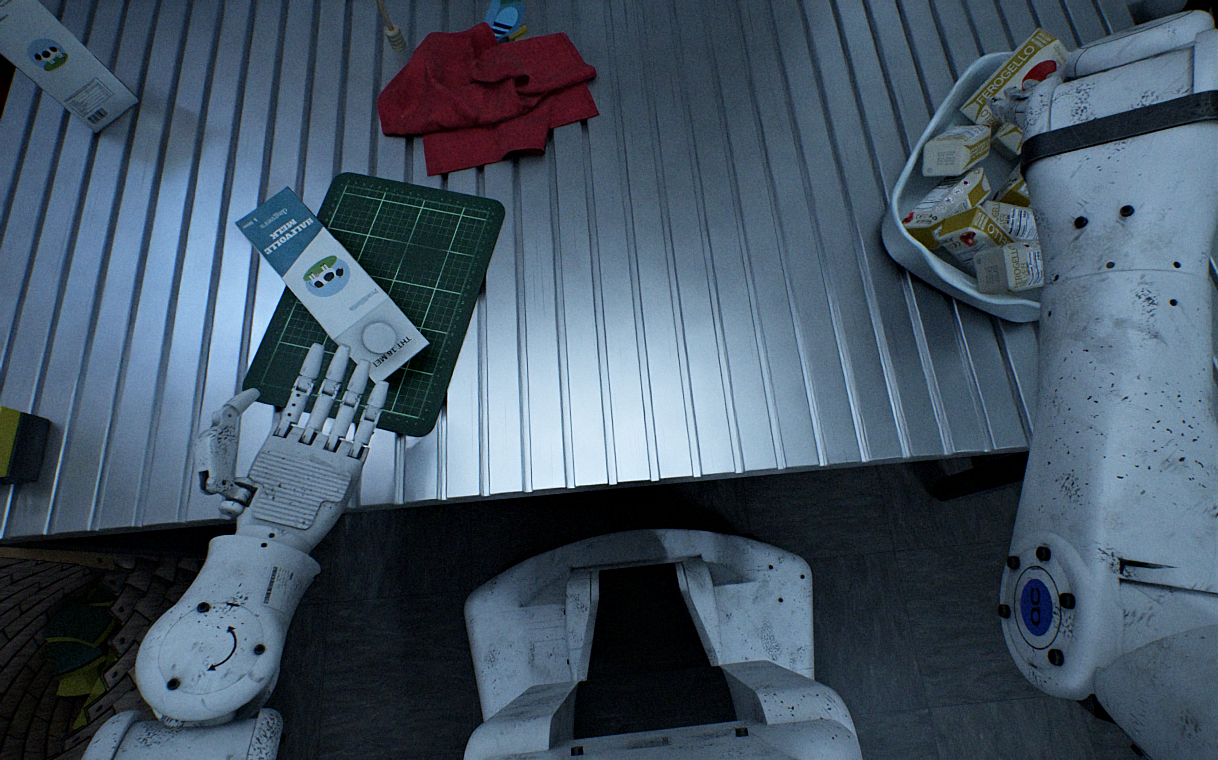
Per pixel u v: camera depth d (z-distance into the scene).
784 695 0.316
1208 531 0.299
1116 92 0.359
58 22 0.673
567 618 0.789
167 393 0.660
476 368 0.666
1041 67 0.670
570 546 1.006
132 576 0.968
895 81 0.784
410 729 1.211
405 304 0.688
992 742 1.195
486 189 0.738
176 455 0.638
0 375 0.671
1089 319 0.343
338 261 0.626
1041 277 0.583
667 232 0.731
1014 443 0.635
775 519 1.333
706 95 0.780
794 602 0.923
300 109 0.778
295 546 0.456
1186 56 0.342
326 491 0.491
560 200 0.732
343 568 1.308
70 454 0.640
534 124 0.755
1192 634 0.250
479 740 0.305
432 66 0.745
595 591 0.812
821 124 0.764
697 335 0.676
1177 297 0.326
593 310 0.686
